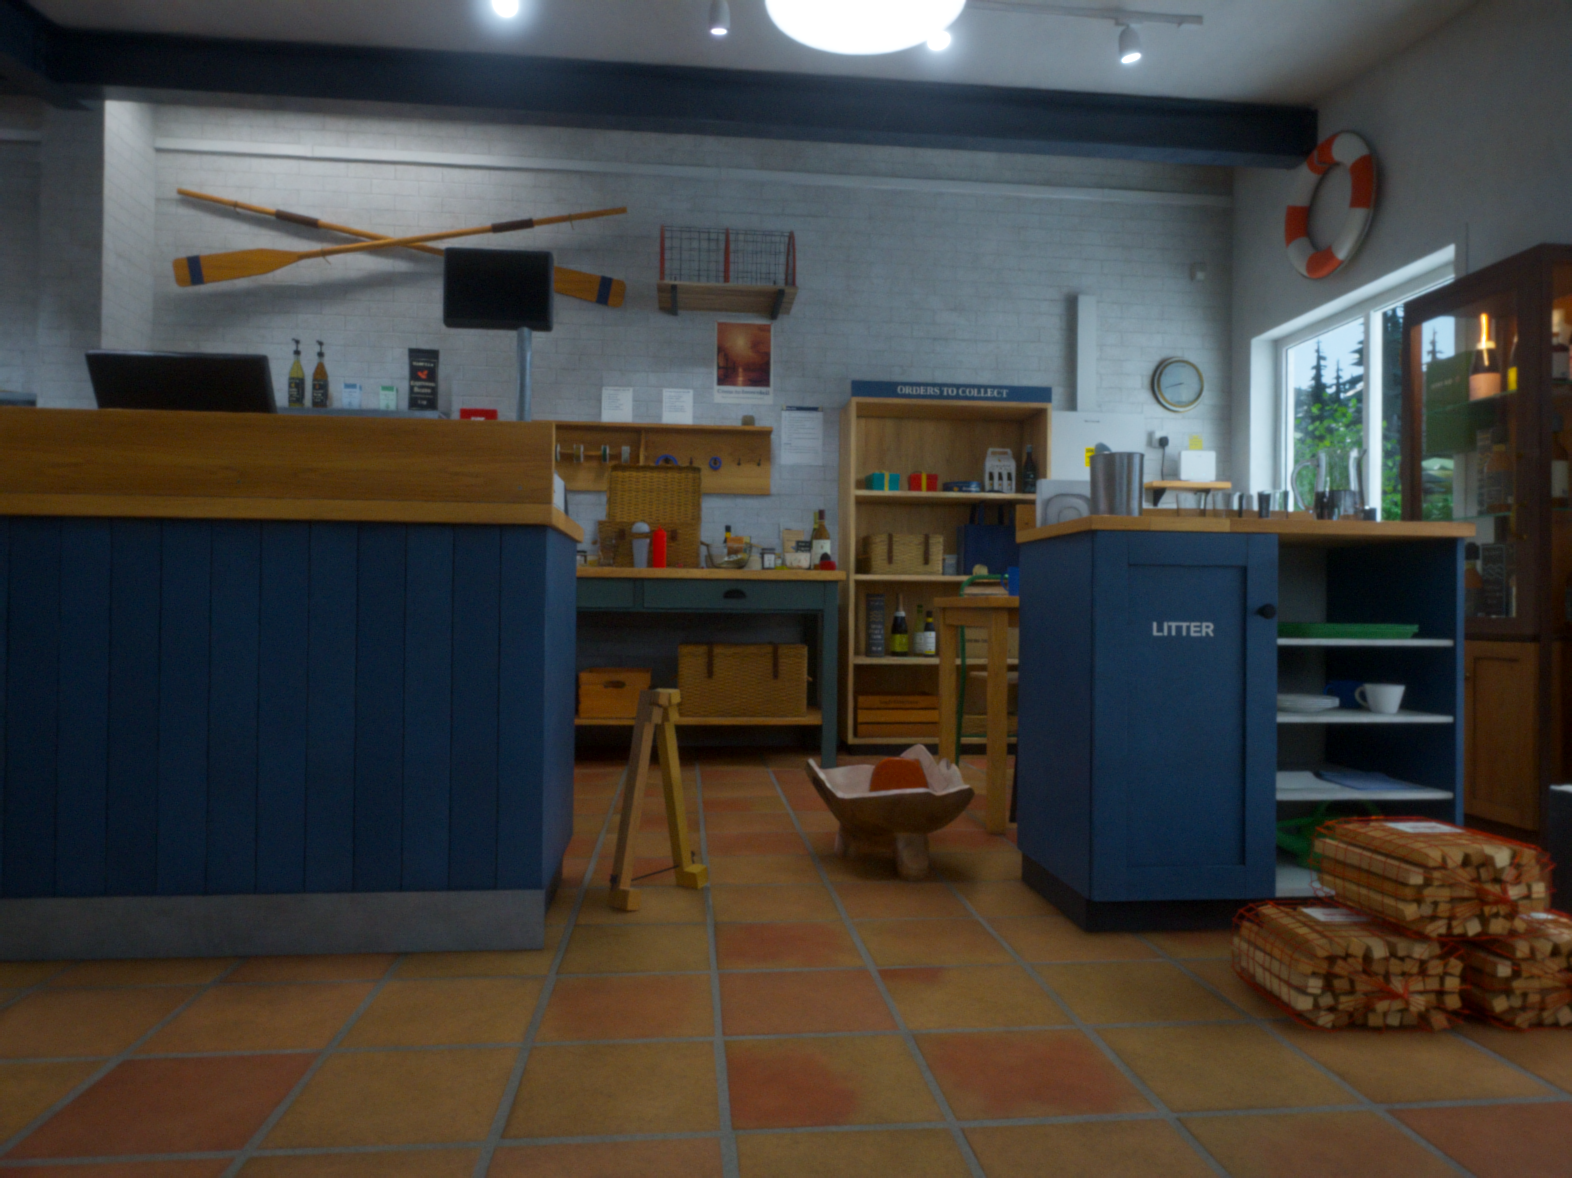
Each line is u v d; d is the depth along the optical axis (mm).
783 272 5241
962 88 4631
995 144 4706
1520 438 3094
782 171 5219
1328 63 4345
